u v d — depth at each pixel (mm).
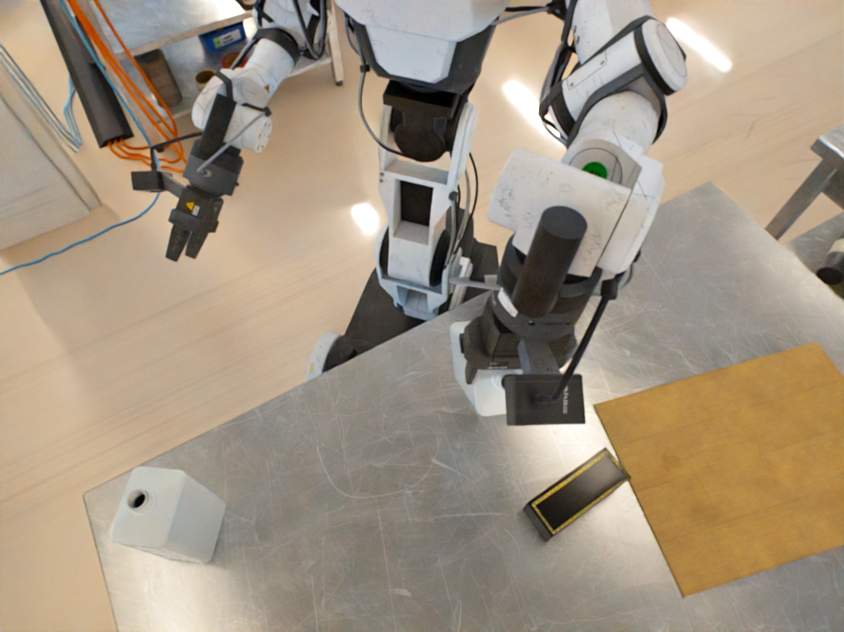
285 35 1068
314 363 1723
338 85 2612
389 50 899
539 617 803
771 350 1001
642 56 578
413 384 977
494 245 1955
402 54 898
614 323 1031
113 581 832
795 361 986
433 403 960
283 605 814
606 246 445
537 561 838
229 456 920
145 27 2099
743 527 855
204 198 987
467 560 840
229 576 833
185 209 989
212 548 840
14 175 1979
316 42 1079
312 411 955
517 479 896
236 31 2494
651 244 1116
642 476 893
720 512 865
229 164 991
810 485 884
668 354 1000
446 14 802
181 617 808
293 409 957
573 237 404
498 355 588
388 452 920
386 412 953
